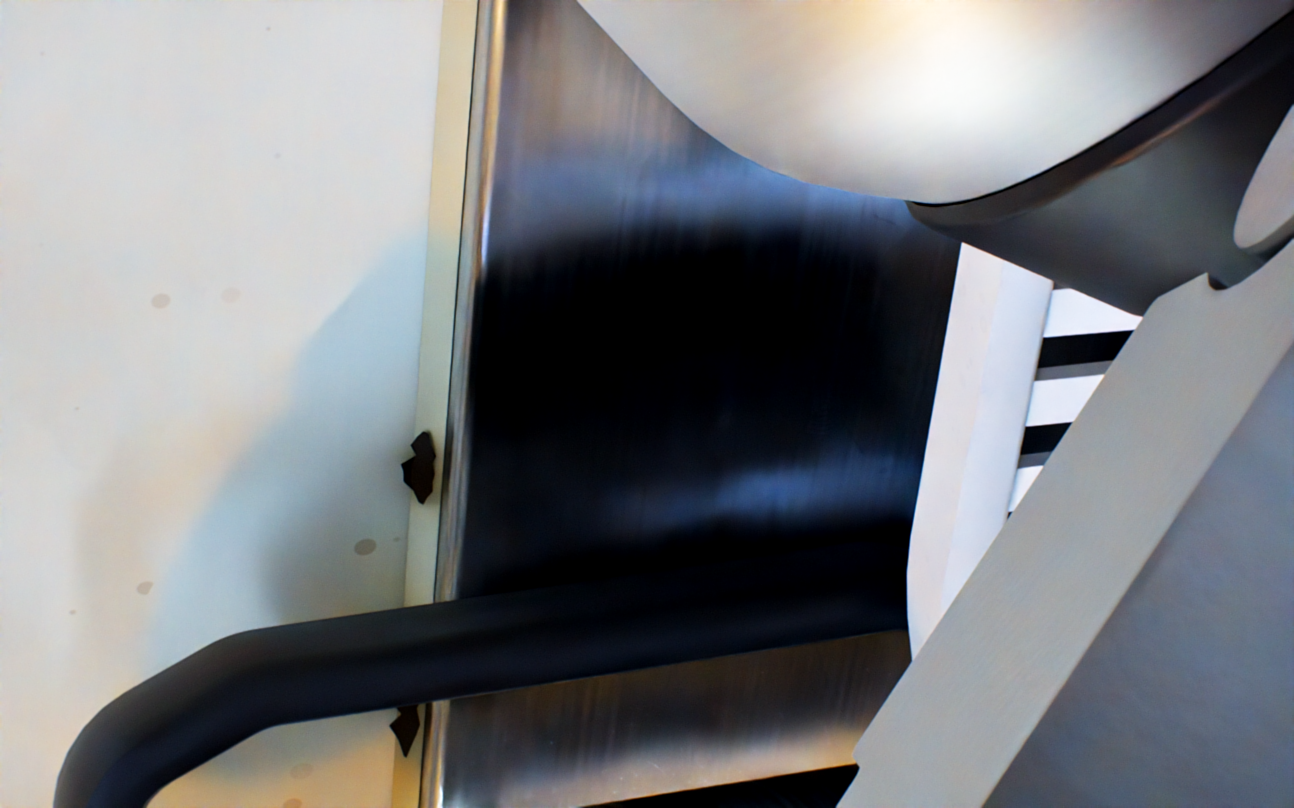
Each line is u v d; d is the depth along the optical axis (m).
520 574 0.536
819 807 0.503
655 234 0.492
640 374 0.512
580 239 0.487
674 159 0.482
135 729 0.461
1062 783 0.075
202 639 0.542
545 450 0.517
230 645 0.475
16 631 0.527
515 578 0.536
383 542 0.539
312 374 0.507
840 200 0.499
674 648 0.481
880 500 0.552
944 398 0.452
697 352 0.513
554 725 0.567
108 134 0.461
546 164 0.474
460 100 0.471
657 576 0.497
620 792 0.588
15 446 0.498
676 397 0.519
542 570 0.537
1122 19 0.261
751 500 0.542
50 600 0.525
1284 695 0.075
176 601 0.534
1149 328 0.094
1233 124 0.272
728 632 0.483
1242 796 0.075
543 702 0.562
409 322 0.505
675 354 0.512
